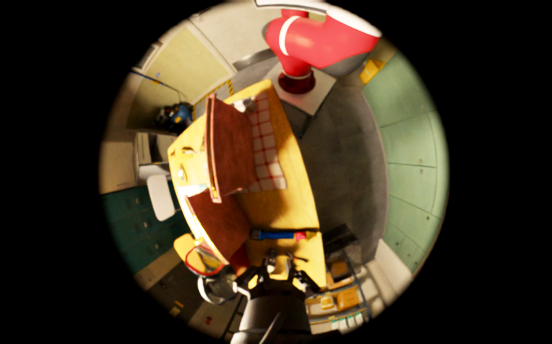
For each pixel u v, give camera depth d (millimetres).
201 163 374
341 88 812
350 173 923
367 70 518
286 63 266
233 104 320
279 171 317
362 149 864
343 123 876
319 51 108
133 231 316
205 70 724
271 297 60
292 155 306
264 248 366
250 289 84
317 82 399
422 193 256
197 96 1083
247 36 466
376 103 577
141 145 436
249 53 724
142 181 504
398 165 550
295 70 295
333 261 706
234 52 642
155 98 581
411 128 291
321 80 392
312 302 673
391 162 646
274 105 297
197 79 791
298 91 418
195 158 379
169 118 935
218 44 451
